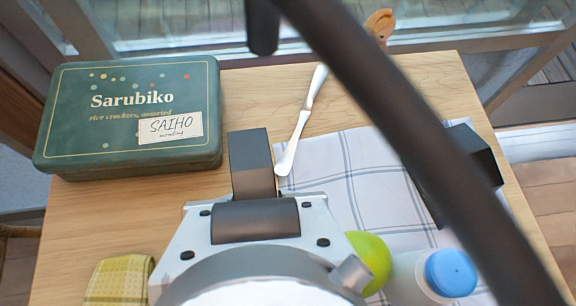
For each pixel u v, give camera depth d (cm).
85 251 36.2
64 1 40.2
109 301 32.3
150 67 40.2
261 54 6.3
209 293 8.1
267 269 8.8
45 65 53.4
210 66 40.7
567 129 129.4
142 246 36.7
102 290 32.6
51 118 36.6
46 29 48.6
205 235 15.6
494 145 44.3
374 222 39.0
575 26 59.3
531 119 130.7
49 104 37.4
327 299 8.1
